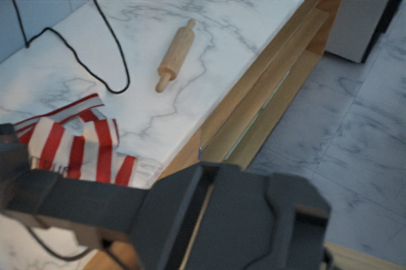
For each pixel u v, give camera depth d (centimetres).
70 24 92.9
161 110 77.0
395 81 197.9
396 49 213.0
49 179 35.2
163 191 30.2
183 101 78.6
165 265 26.5
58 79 81.7
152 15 95.6
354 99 189.9
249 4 99.0
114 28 92.3
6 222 62.2
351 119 182.1
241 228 26.5
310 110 185.1
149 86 80.9
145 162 69.5
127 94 79.5
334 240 146.0
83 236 31.7
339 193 158.2
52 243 60.2
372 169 165.5
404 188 160.1
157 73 83.3
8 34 83.3
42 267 58.0
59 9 92.3
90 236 31.3
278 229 25.7
